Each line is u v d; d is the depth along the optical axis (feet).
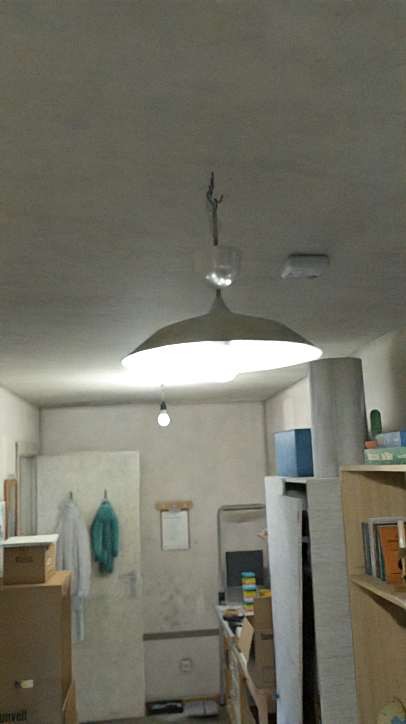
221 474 17.856
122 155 3.587
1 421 12.783
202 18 2.511
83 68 2.792
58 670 10.853
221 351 3.592
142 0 2.400
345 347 10.192
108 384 13.442
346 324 8.428
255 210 4.459
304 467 9.670
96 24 2.519
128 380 12.957
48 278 5.827
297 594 8.437
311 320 8.089
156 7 2.440
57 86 2.915
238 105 3.136
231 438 18.042
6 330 7.889
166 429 17.908
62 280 5.908
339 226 4.840
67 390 14.155
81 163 3.660
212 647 17.107
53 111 3.117
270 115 3.240
